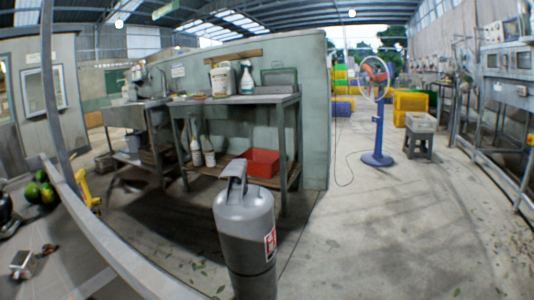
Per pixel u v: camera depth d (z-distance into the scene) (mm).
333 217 1325
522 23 518
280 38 1525
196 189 1893
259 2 7733
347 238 1101
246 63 1609
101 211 1478
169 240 1205
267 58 1620
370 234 1087
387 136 2835
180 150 1760
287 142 1728
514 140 1592
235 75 1795
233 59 1746
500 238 578
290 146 1725
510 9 1171
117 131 5045
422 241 890
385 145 2496
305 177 1730
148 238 1209
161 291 154
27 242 227
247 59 1702
